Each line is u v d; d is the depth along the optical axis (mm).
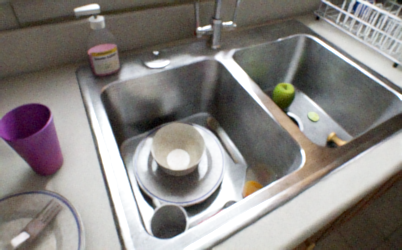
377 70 759
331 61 832
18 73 613
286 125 563
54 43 612
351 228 1381
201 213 611
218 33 733
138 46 730
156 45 758
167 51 735
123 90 647
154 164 681
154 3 699
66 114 537
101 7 634
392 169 506
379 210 1469
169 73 690
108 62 612
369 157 521
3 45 562
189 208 617
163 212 531
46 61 628
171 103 757
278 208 428
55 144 411
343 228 1378
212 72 755
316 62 884
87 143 490
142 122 742
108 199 414
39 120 421
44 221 356
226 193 653
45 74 623
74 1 596
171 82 712
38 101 557
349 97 804
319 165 494
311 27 930
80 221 364
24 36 572
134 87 659
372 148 537
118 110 672
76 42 637
